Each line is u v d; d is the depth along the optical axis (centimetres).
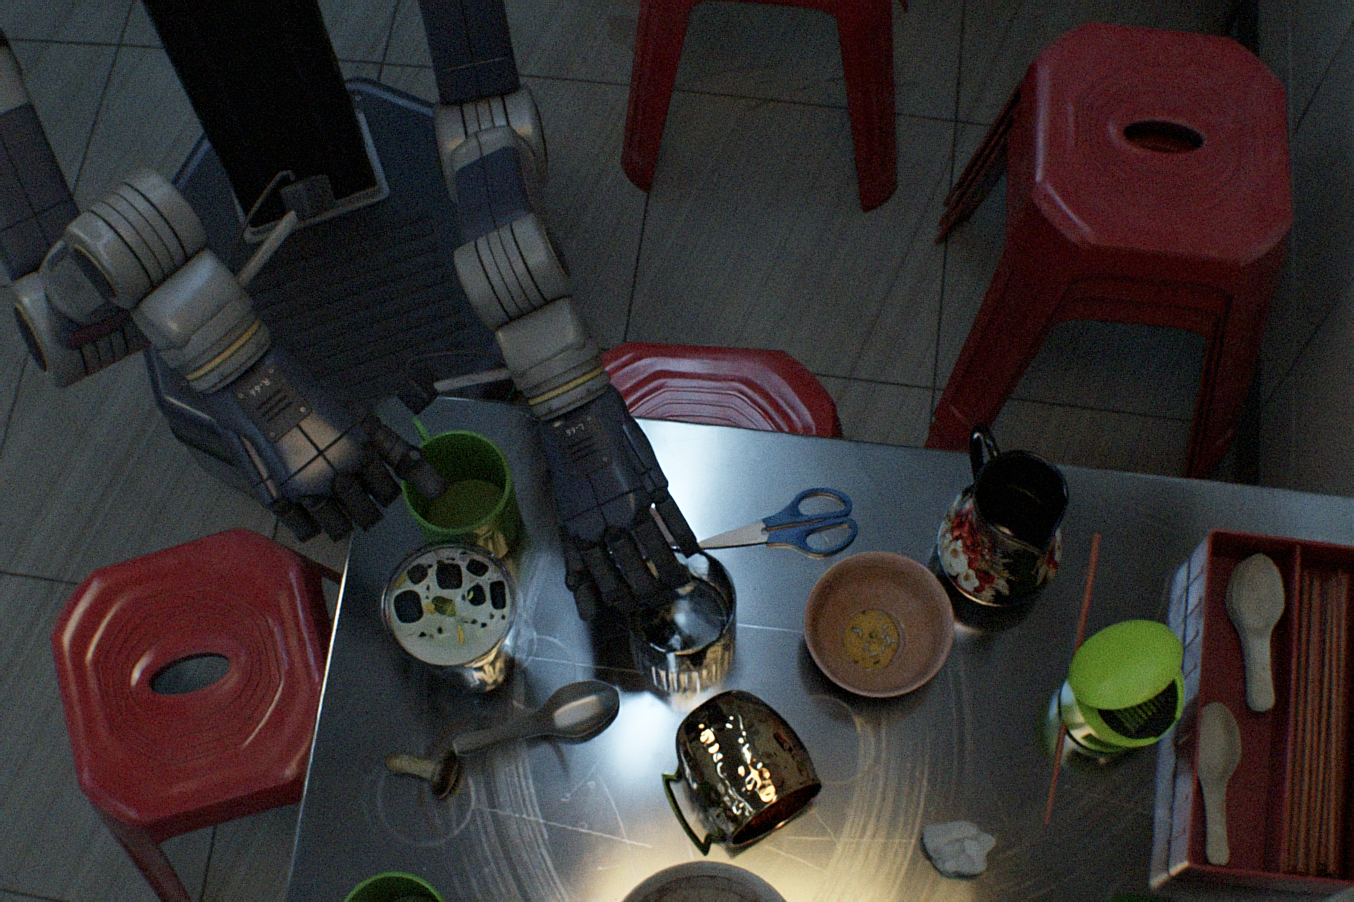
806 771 132.4
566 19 252.4
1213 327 188.5
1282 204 176.6
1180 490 146.3
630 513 126.1
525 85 152.7
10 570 228.0
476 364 207.6
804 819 138.7
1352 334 180.6
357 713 143.0
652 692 142.6
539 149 150.9
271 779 171.9
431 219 214.2
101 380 236.6
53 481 231.9
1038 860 136.7
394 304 210.6
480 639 129.9
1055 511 131.6
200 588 178.8
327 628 180.9
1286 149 179.2
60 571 227.7
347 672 144.1
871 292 236.0
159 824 171.8
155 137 249.0
